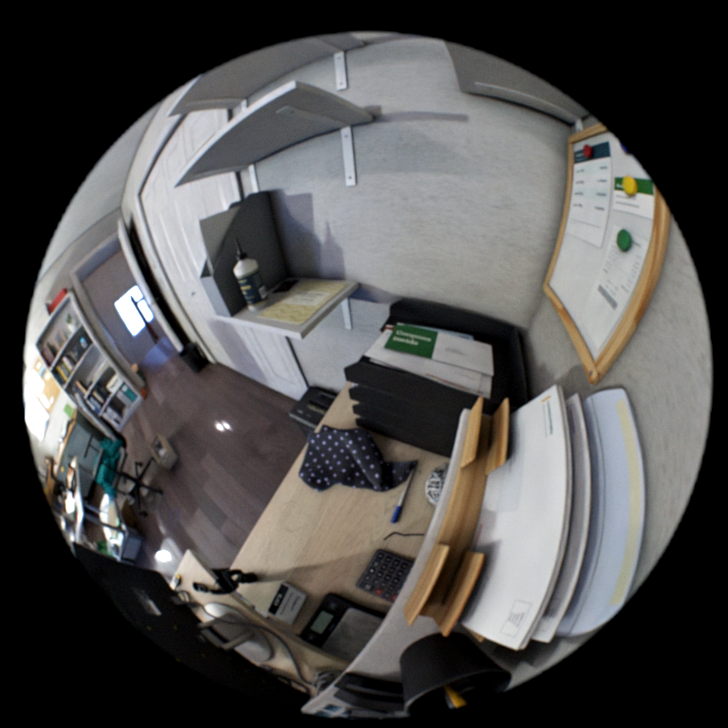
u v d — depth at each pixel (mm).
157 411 1489
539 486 116
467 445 212
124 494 765
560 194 157
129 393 1410
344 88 118
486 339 458
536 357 330
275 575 283
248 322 438
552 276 266
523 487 134
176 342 1729
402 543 341
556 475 105
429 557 148
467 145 181
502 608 58
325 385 1059
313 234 466
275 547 332
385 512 393
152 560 486
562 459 107
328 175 324
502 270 343
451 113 132
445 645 57
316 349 856
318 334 777
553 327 271
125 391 1348
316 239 475
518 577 72
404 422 424
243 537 839
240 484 1076
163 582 127
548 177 147
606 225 81
